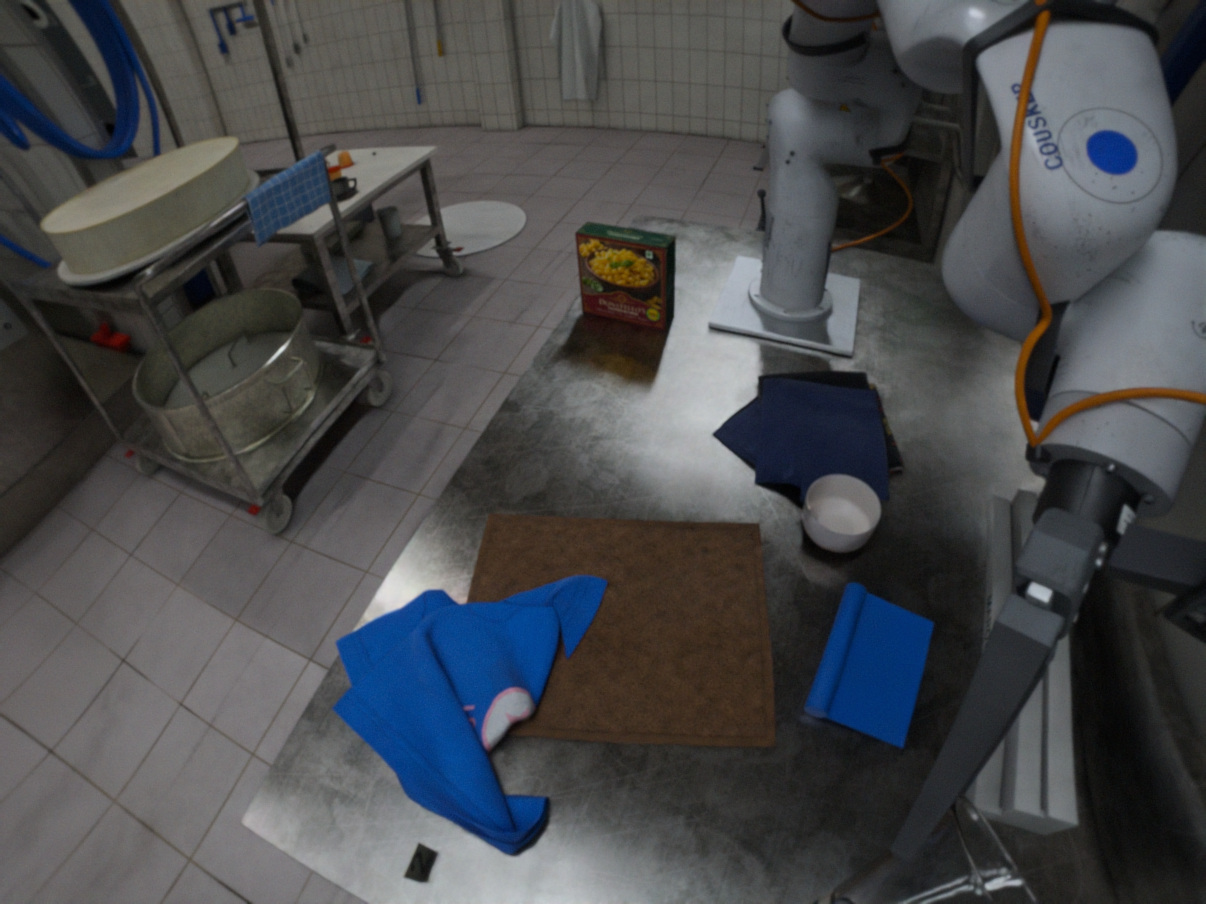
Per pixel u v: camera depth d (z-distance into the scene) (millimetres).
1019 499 563
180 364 1279
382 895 385
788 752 455
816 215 737
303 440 1806
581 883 393
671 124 4037
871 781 428
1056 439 234
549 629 533
